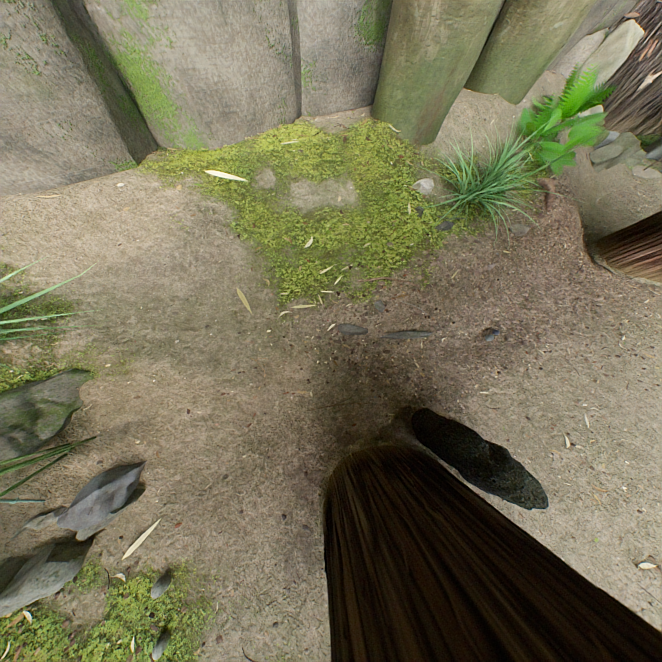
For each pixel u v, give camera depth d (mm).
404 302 565
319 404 536
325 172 461
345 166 470
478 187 535
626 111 1305
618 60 932
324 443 492
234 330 464
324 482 450
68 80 284
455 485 331
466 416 528
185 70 335
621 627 142
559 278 785
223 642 344
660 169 1245
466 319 636
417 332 583
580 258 842
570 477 465
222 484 449
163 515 422
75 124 318
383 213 511
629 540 414
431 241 572
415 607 163
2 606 314
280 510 430
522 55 552
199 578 382
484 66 597
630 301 726
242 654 338
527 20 502
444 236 577
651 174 1202
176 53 317
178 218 416
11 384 344
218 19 309
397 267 547
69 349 367
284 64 400
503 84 609
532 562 188
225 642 344
